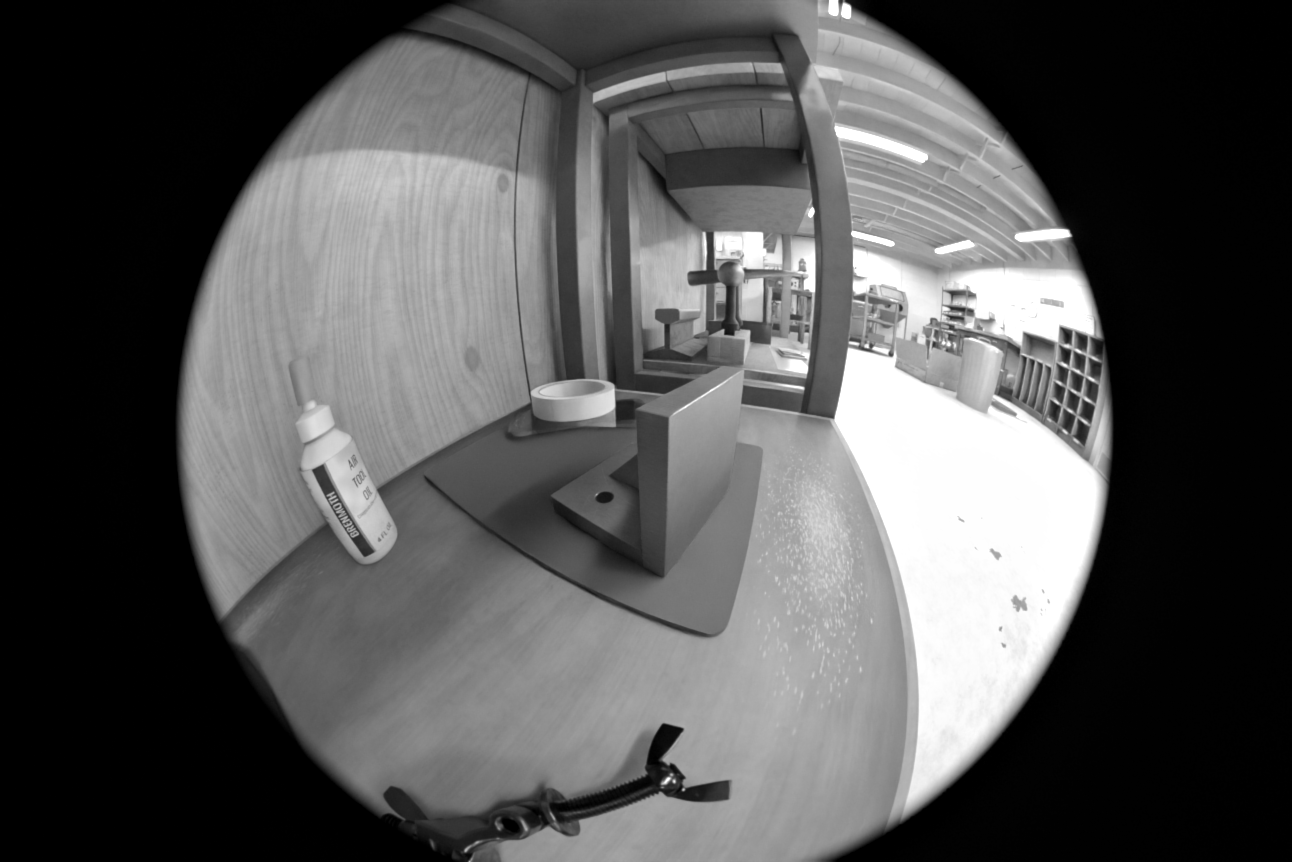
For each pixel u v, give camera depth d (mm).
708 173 490
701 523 129
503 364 317
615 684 66
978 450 467
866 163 1246
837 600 85
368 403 161
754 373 481
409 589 86
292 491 82
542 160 254
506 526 133
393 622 66
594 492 144
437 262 192
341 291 107
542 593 101
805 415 279
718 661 72
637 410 79
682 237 875
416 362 204
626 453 182
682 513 101
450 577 100
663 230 704
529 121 193
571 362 393
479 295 257
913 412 809
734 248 2711
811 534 125
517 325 324
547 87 170
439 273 200
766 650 73
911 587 209
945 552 228
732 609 93
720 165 466
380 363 166
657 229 665
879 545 105
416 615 75
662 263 740
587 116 220
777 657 69
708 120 321
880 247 3418
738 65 136
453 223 189
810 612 84
